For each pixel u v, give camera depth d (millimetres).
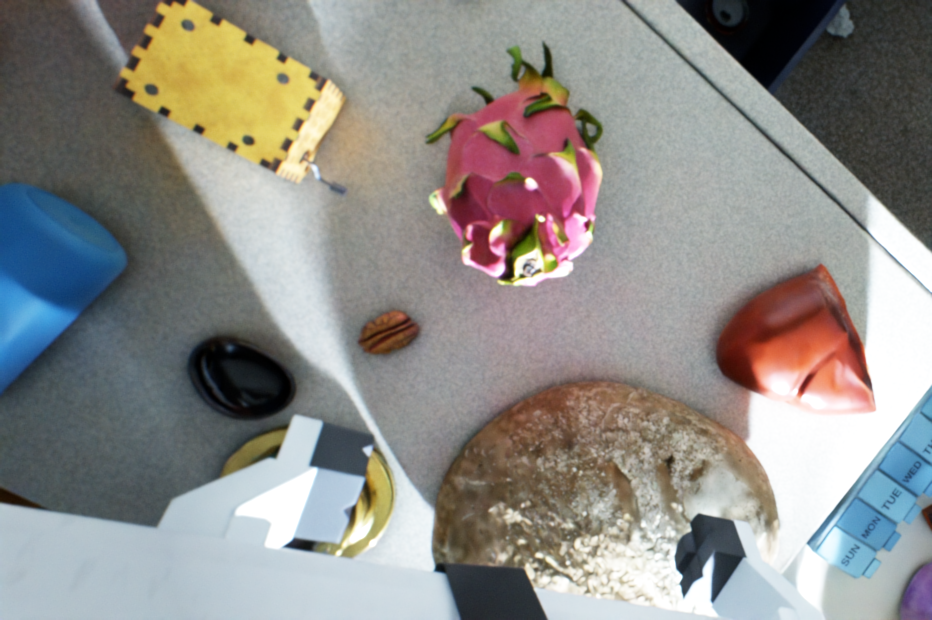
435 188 410
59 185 361
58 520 99
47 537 96
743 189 461
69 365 379
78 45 351
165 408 396
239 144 344
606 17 415
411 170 404
